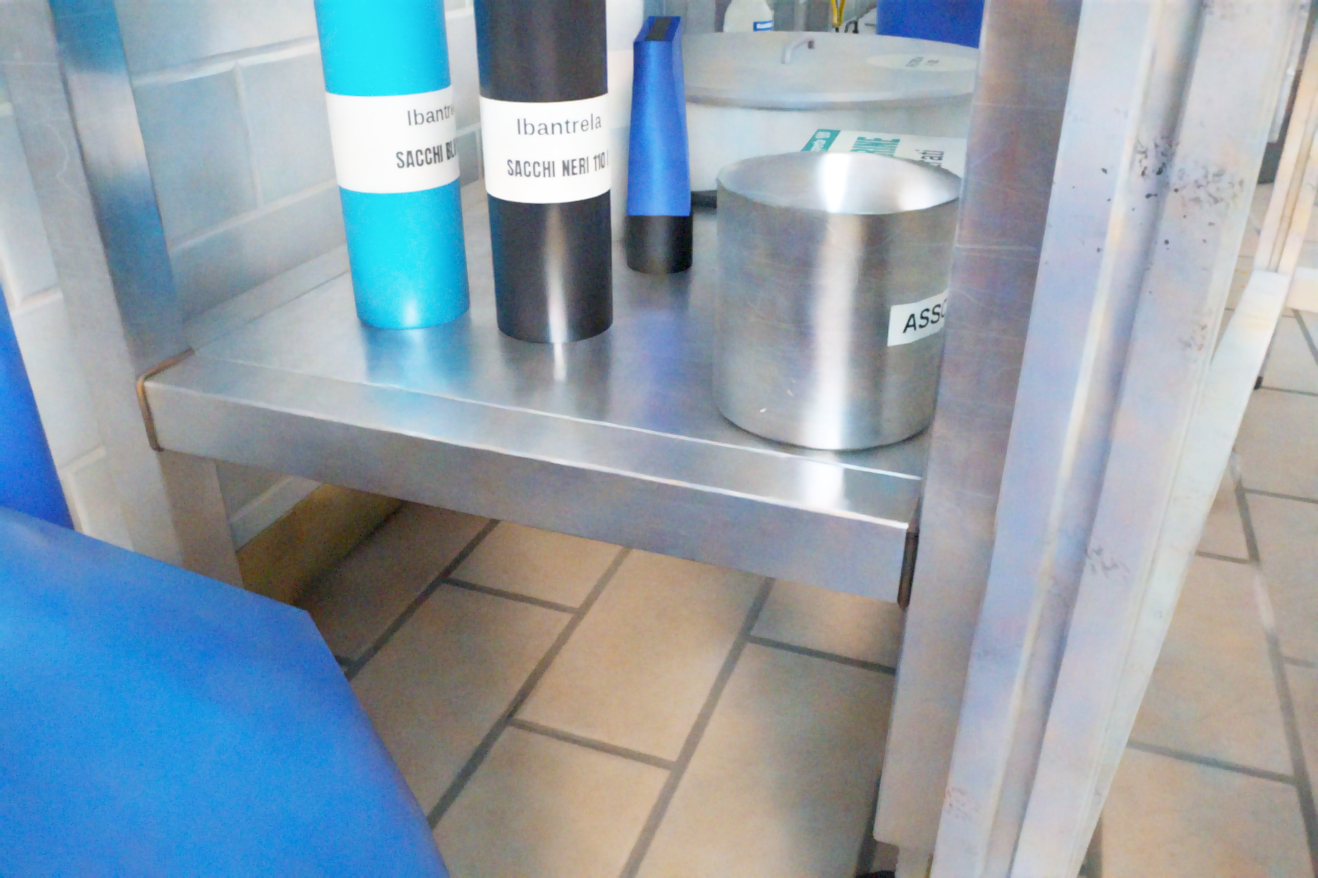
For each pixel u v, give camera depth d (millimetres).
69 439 599
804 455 471
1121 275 249
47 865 128
